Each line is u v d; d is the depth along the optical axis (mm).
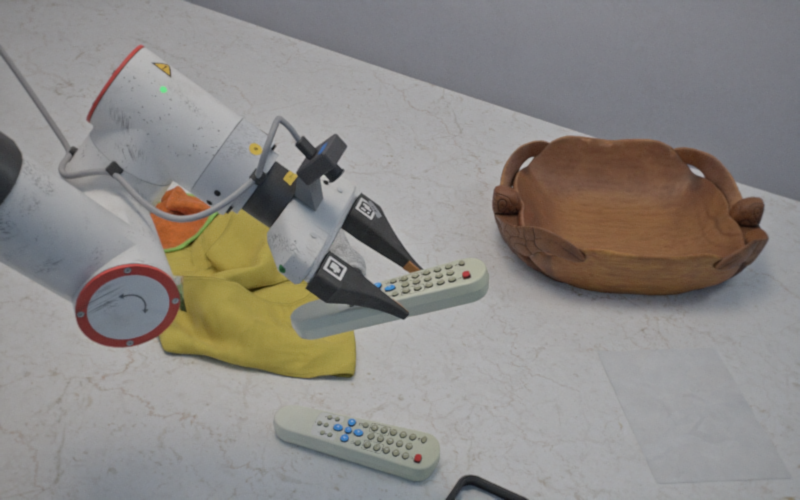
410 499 1152
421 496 1157
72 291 877
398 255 1029
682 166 1620
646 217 1592
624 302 1452
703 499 1187
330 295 950
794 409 1312
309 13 2232
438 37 2110
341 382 1286
